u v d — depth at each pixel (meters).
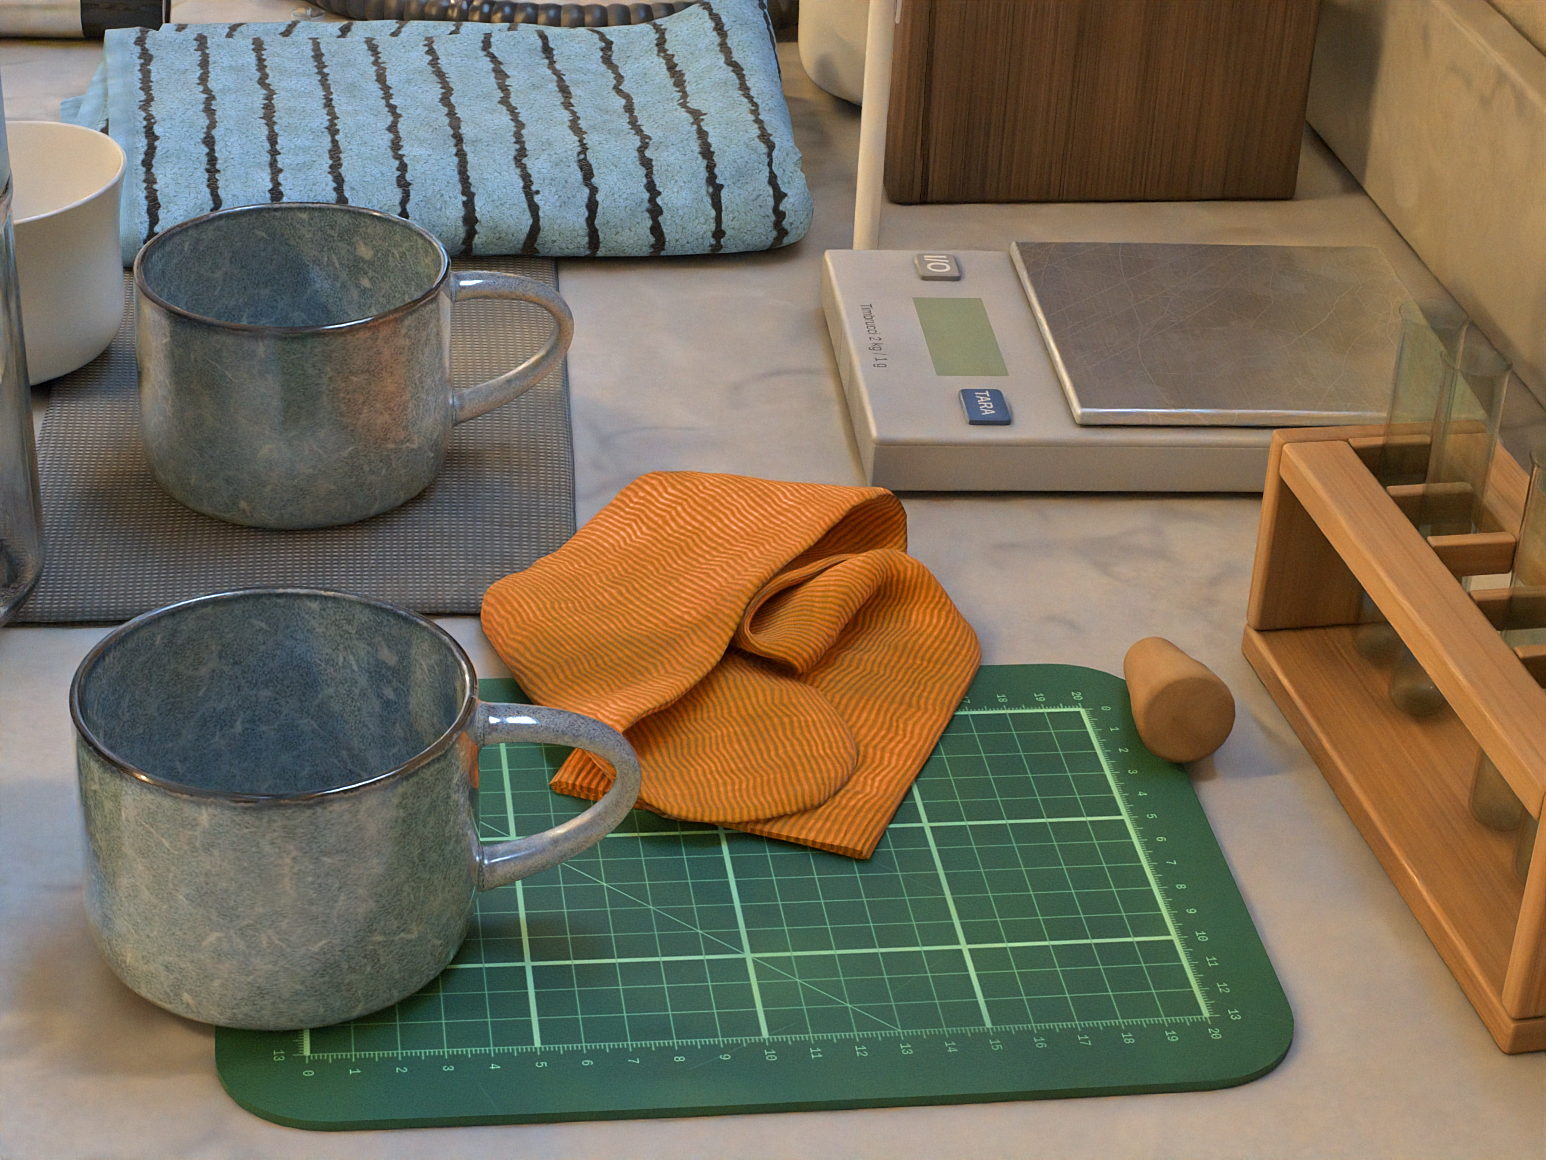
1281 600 0.834
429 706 0.715
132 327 0.983
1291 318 0.975
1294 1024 0.706
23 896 0.722
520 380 0.909
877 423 0.910
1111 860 0.754
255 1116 0.659
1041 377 0.942
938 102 1.087
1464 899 0.734
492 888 0.709
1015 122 1.096
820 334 1.009
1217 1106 0.679
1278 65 1.101
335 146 1.042
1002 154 1.101
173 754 0.725
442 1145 0.655
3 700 0.795
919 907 0.733
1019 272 1.000
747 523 0.849
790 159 1.053
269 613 0.719
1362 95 1.135
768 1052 0.683
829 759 0.773
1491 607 0.744
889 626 0.834
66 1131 0.651
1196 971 0.717
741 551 0.837
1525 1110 0.682
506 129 1.056
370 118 1.060
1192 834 0.765
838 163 1.137
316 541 0.870
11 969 0.698
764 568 0.818
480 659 0.825
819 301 1.032
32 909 0.718
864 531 0.880
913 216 1.098
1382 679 0.820
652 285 1.036
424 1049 0.678
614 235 1.036
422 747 0.723
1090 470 0.914
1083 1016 0.700
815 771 0.768
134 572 0.850
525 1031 0.685
